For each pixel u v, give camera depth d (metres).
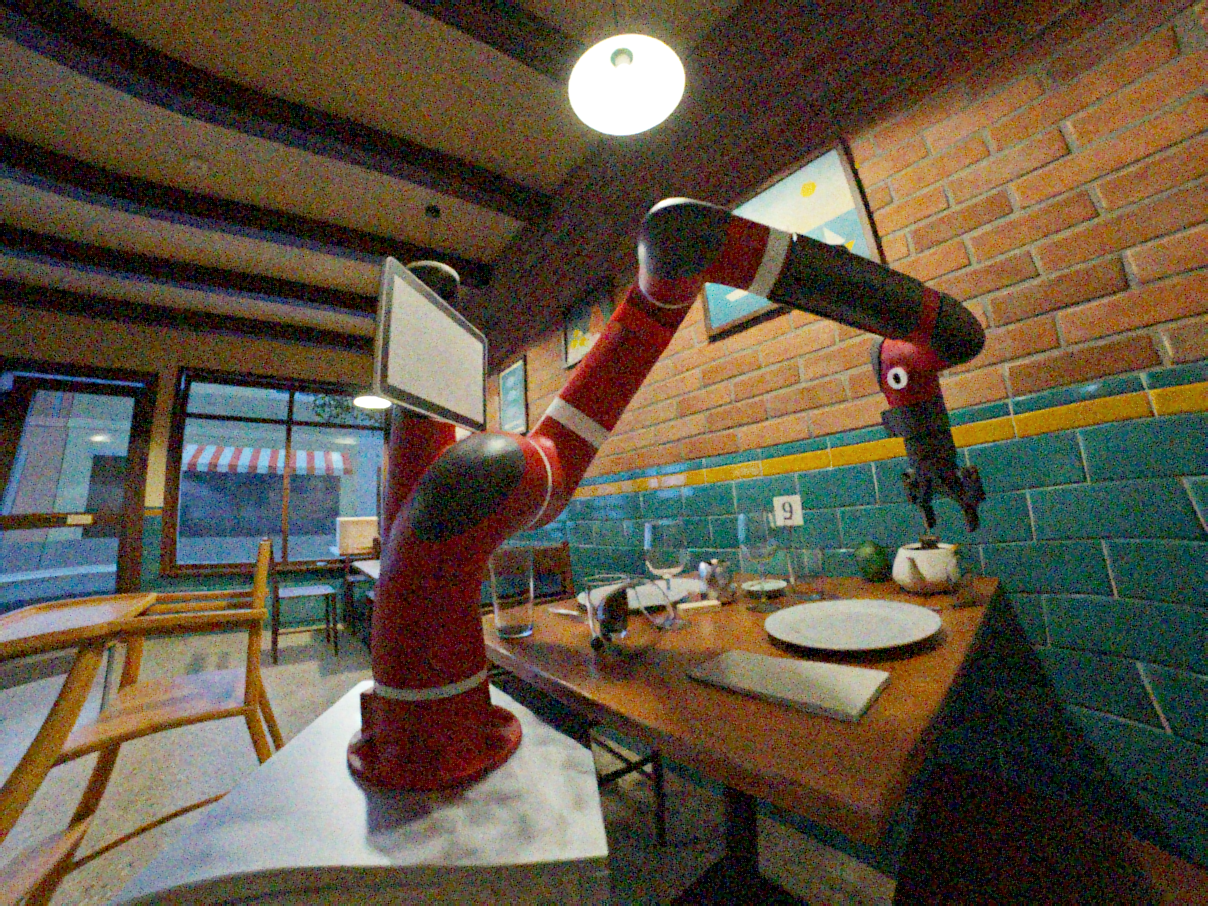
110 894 0.849
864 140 0.963
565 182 2.163
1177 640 0.520
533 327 2.306
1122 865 0.408
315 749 0.410
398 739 0.390
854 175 0.977
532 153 1.970
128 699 0.721
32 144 1.474
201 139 1.545
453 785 0.362
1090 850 0.418
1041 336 0.673
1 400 2.434
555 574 1.969
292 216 2.138
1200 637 0.509
